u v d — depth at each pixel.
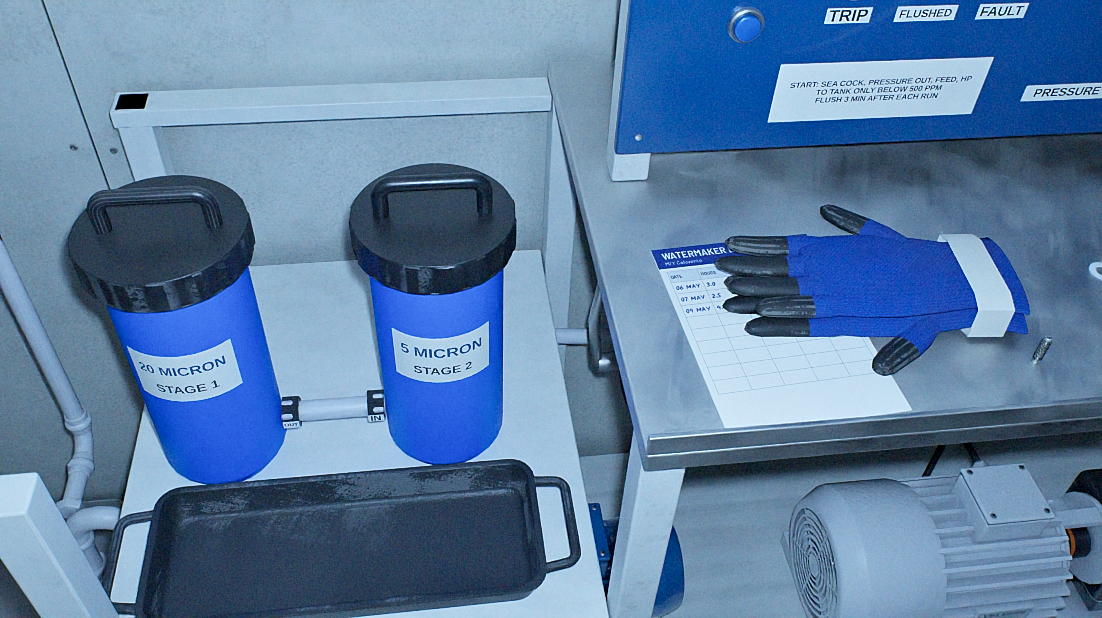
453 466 0.992
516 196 1.263
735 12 0.816
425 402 0.948
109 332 1.335
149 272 0.787
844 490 1.332
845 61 0.867
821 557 1.387
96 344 1.348
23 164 1.131
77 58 1.048
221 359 0.877
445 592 0.890
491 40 1.100
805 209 0.926
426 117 1.160
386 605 0.880
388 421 1.032
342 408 1.017
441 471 0.989
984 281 0.801
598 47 1.125
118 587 0.924
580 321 1.447
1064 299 0.849
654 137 0.898
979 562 1.278
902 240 0.841
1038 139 1.030
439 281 0.818
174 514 0.963
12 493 0.686
